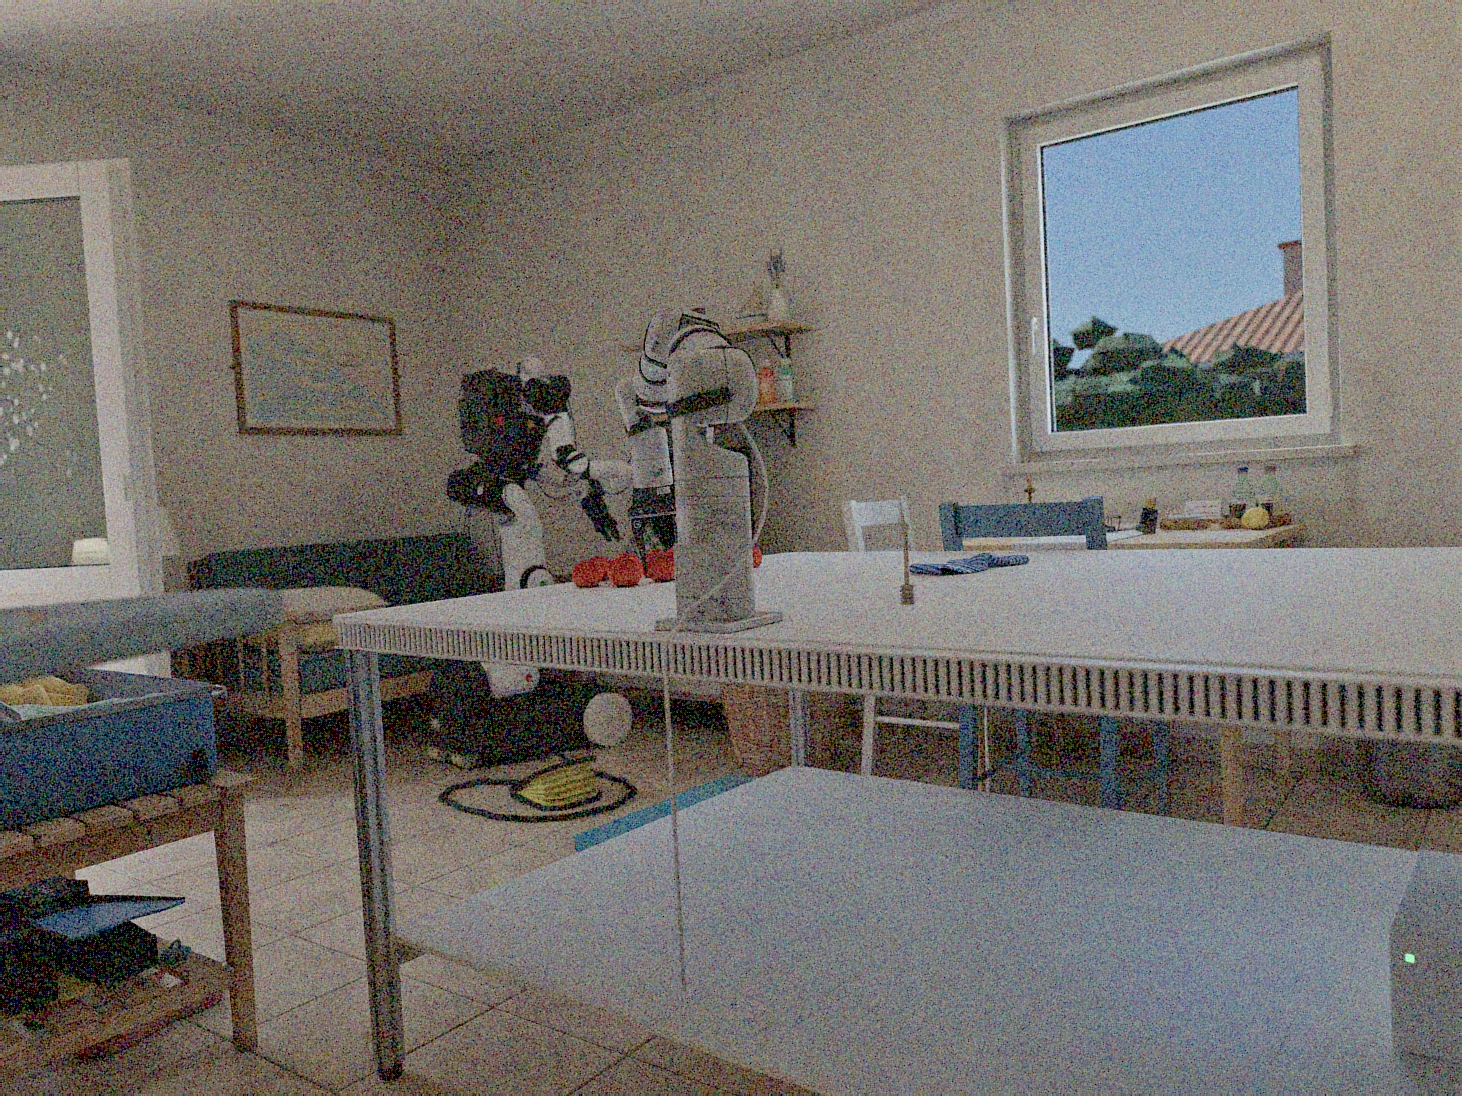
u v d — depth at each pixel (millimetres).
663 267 4574
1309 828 2754
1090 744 3626
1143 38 3376
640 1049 1837
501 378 3947
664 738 4149
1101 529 2349
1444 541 3003
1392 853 1923
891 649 1109
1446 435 2983
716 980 1567
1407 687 817
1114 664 957
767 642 1207
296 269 4718
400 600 4832
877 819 2273
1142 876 1878
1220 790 3114
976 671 1033
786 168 4180
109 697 2159
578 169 4821
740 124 4292
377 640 1633
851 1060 1331
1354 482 3122
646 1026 1451
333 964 2247
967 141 3740
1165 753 2710
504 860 2839
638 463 2022
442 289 5349
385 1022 1771
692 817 2356
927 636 1166
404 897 2610
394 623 1611
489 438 3919
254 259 4563
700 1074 1748
